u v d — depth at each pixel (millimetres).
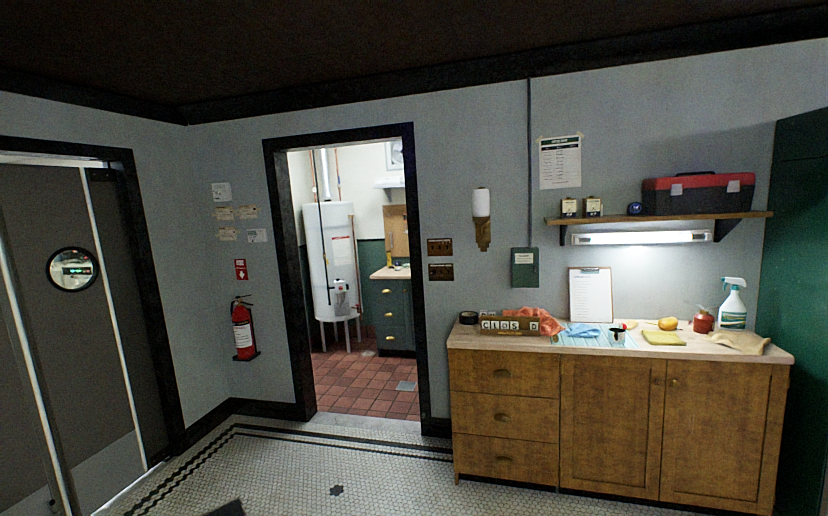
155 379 2444
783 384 1600
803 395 1628
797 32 1672
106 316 2159
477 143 2149
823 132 1501
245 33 1499
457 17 1476
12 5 1202
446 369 2465
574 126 2005
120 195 2252
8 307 1743
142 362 2361
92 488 2074
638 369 1751
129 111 2232
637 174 1970
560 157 2049
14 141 1728
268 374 2859
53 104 1883
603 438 1855
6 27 1336
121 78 1908
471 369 1961
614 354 1740
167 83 2025
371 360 3865
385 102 2242
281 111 2408
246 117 2490
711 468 1749
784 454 1750
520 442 1965
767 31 1686
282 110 2402
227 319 2863
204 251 2780
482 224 2127
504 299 2278
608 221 1829
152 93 2179
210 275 2826
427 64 1985
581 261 2122
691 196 1732
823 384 1520
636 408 1787
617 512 1898
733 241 1914
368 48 1725
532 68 1966
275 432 2745
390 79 2106
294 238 2712
